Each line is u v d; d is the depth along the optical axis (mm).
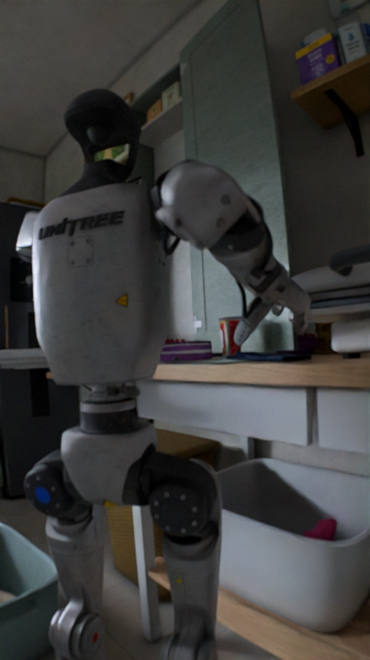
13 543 1142
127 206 472
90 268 484
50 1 1361
